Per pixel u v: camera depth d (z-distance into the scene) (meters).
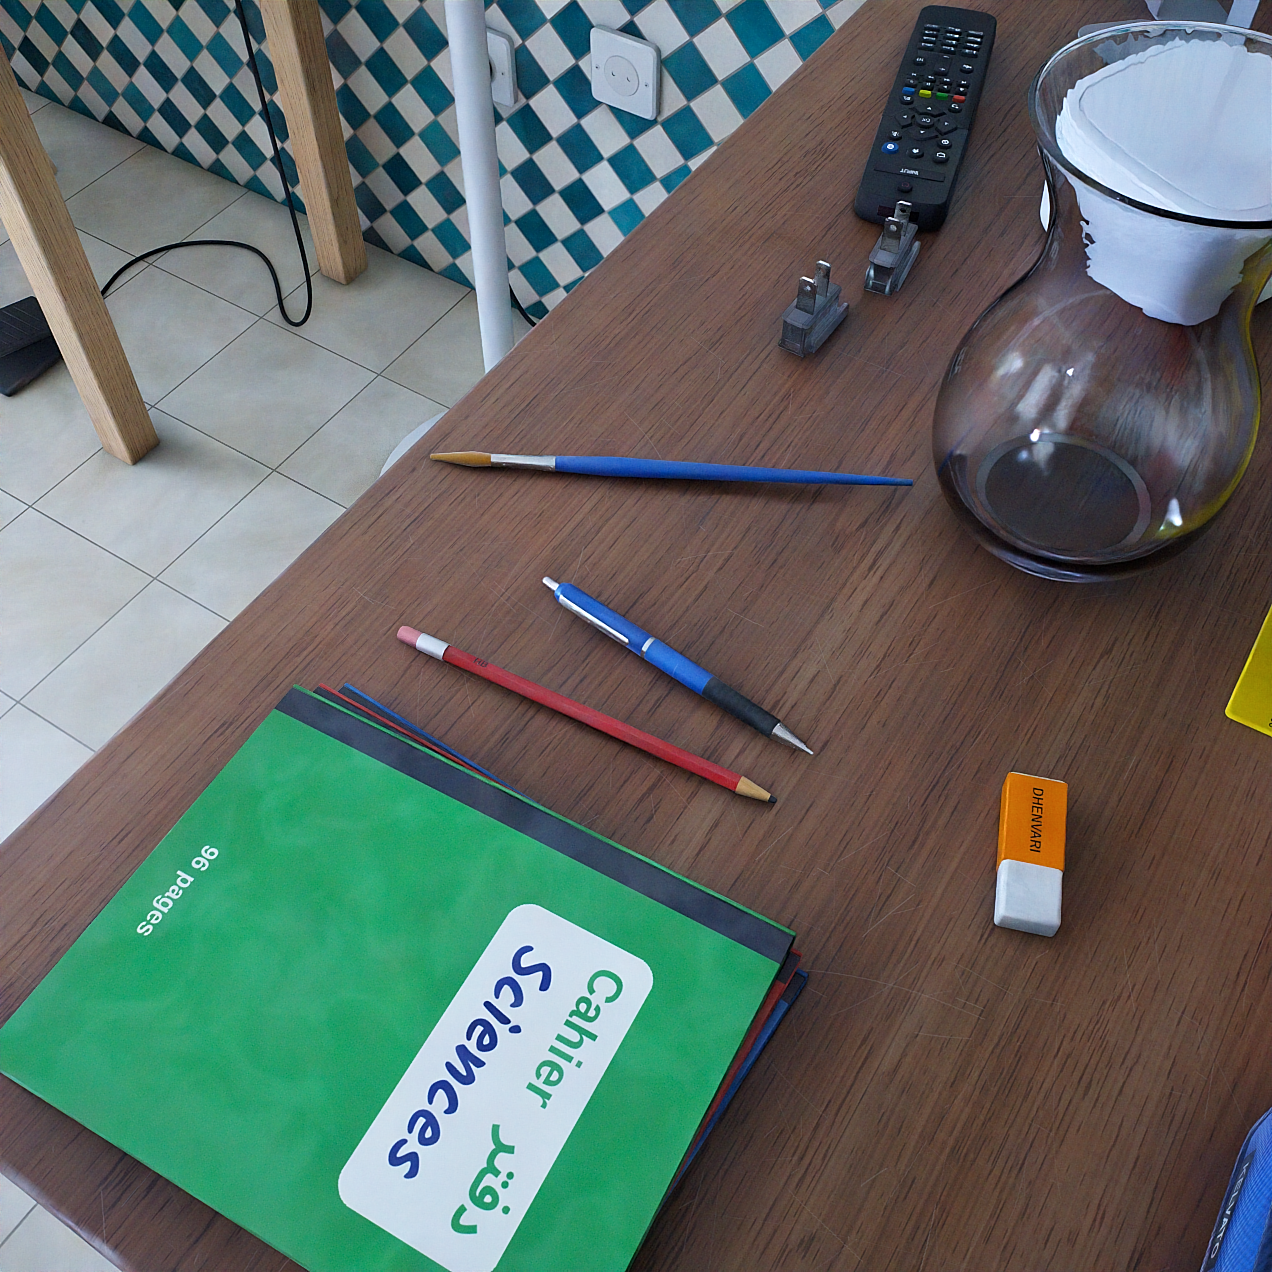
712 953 0.476
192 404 1.720
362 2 1.601
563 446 0.652
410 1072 0.451
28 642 1.499
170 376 1.751
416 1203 0.427
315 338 1.794
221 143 1.946
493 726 0.557
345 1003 0.466
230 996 0.467
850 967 0.495
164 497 1.626
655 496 0.633
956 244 0.742
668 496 0.633
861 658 0.577
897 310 0.710
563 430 0.658
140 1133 0.440
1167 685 0.569
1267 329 0.701
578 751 0.550
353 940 0.479
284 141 1.862
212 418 1.706
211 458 1.665
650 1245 0.439
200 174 2.006
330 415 1.709
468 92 1.184
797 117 0.814
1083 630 0.586
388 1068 0.452
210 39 1.802
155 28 1.851
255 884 0.492
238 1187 0.430
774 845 0.525
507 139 1.621
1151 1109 0.465
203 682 0.570
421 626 0.588
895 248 0.701
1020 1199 0.448
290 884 0.492
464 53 1.156
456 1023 0.461
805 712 0.561
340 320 1.816
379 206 1.844
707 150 1.465
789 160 0.788
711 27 1.357
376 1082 0.450
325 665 0.575
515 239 1.736
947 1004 0.487
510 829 0.505
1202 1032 0.481
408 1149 0.437
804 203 0.764
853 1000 0.488
